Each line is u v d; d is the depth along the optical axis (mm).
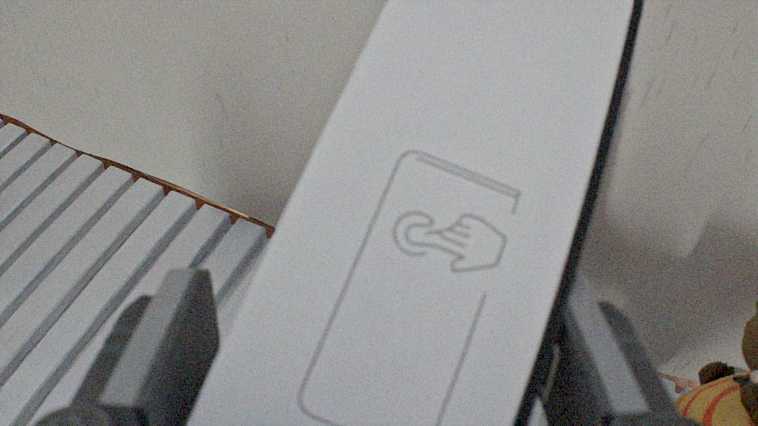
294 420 89
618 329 98
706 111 272
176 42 378
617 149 304
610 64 113
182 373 93
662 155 297
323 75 345
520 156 105
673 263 342
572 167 105
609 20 116
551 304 97
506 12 115
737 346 363
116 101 443
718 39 246
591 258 363
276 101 375
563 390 94
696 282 341
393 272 97
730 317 346
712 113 272
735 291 331
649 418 73
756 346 147
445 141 105
